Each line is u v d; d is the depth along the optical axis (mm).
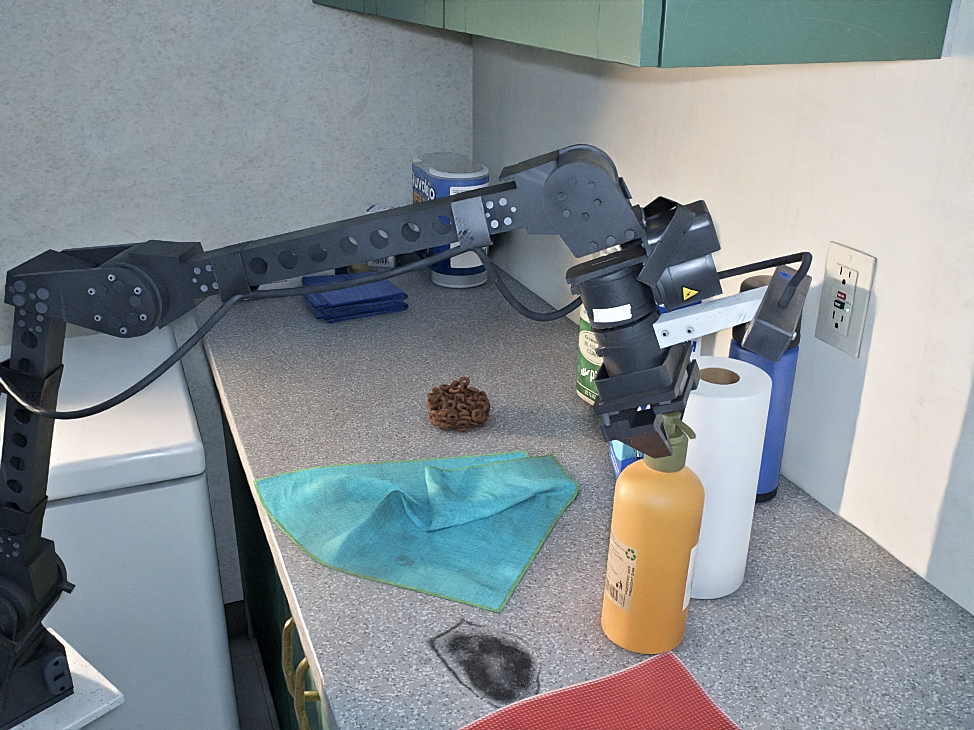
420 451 1212
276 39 1766
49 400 875
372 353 1511
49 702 1026
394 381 1412
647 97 1335
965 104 847
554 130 1625
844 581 967
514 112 1770
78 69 1658
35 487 908
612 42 767
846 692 819
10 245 1724
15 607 942
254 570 1798
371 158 1924
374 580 958
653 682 826
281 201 1886
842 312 1023
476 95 1935
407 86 1896
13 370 840
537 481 1111
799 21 775
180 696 1509
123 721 1486
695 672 840
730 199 1191
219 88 1760
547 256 1727
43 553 964
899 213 937
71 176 1720
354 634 882
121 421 1411
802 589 954
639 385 754
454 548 1011
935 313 913
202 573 1439
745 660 855
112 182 1751
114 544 1365
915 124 903
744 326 1029
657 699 807
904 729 780
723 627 898
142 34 1676
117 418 1420
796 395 1126
